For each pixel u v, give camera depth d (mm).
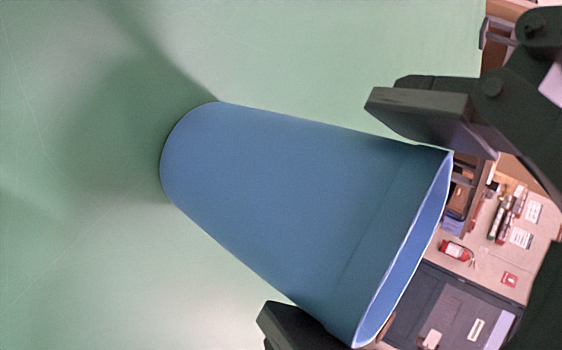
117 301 144
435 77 86
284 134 111
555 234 3465
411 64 343
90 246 123
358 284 81
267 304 101
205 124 127
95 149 112
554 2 4296
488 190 3694
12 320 97
